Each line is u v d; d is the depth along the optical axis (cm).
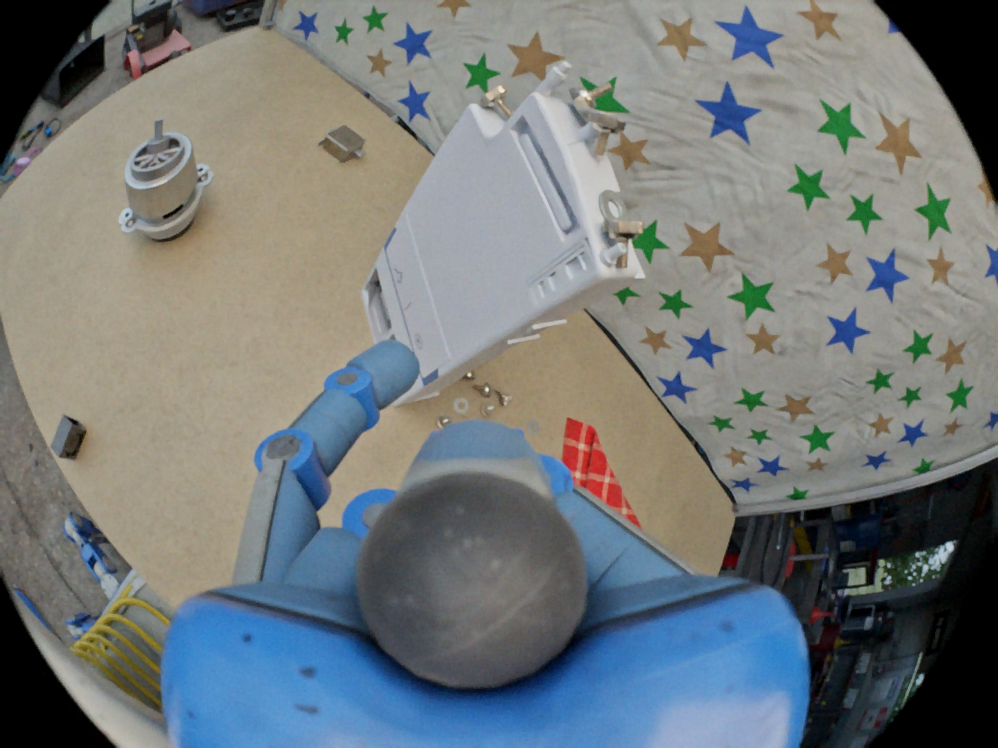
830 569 122.7
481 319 26.6
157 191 26.0
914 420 36.4
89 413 25.6
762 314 49.0
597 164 18.5
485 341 26.8
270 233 43.2
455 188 25.7
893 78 12.1
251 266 41.0
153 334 32.5
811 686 210.3
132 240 32.0
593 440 60.5
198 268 37.1
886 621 279.7
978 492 113.3
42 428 20.3
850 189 27.8
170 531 28.6
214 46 41.4
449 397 50.7
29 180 17.2
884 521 227.9
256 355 39.3
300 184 46.8
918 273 25.5
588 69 38.6
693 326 58.7
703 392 66.1
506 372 56.2
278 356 40.6
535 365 59.3
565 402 60.4
